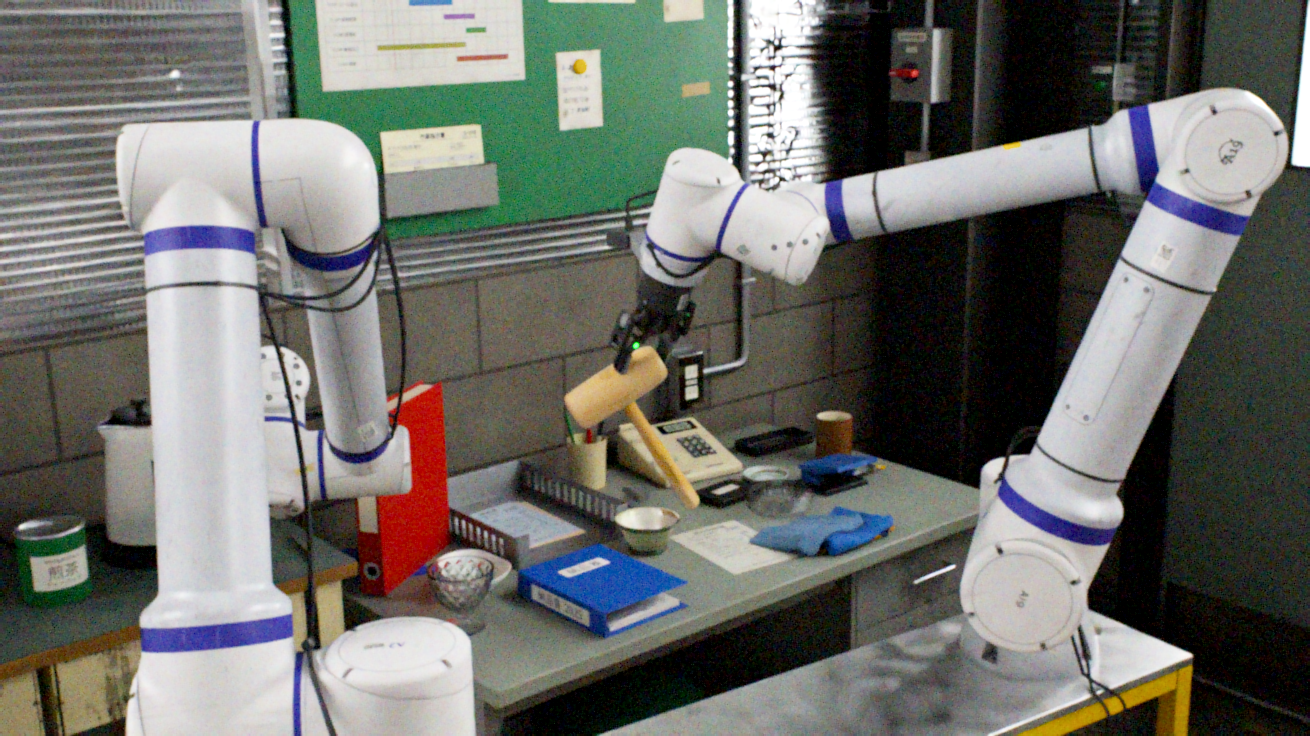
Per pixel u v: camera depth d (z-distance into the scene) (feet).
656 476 9.843
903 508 9.331
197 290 5.019
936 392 11.548
